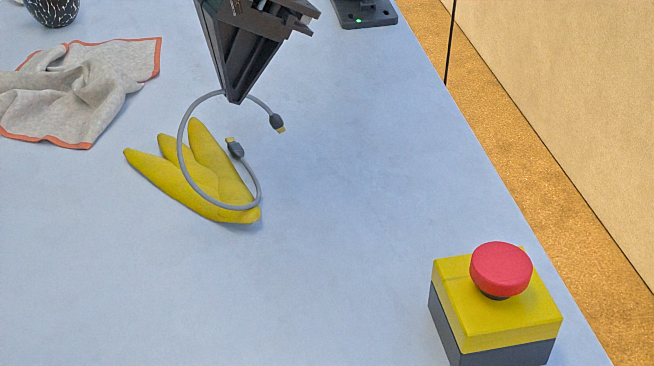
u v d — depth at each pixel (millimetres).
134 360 465
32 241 556
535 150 2004
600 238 1719
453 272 453
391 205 584
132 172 623
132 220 574
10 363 465
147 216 577
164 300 506
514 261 426
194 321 490
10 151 651
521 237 551
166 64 774
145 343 476
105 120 667
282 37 524
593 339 473
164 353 469
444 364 459
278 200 591
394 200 589
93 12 879
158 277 524
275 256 539
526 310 427
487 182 605
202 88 733
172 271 528
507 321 421
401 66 763
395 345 472
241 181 608
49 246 551
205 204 579
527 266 423
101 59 697
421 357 464
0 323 491
